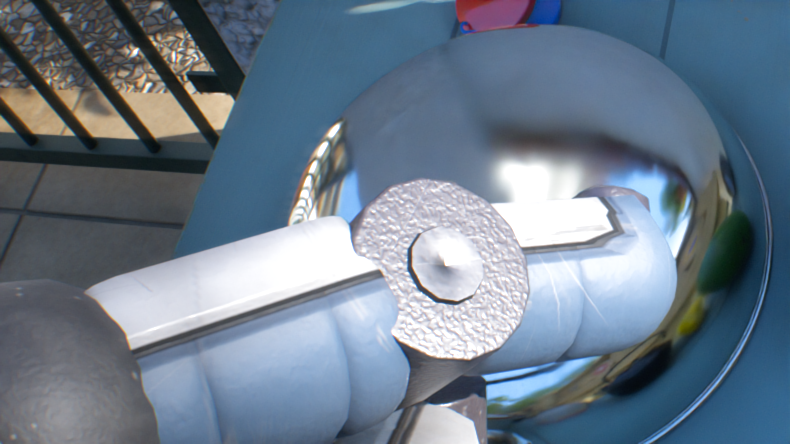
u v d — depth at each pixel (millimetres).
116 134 1307
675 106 515
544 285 83
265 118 608
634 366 457
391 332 72
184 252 561
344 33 640
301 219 498
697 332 473
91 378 57
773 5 624
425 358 74
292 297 68
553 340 85
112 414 57
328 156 514
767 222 541
